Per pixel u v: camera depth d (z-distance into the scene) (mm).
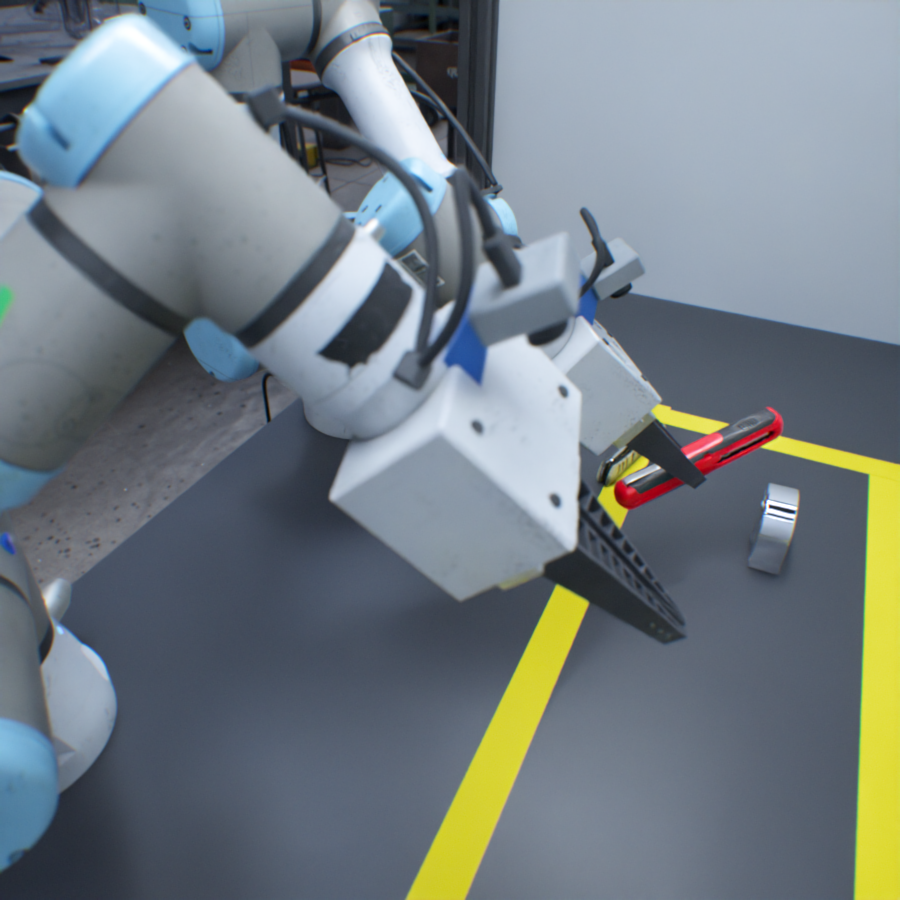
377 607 619
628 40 953
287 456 783
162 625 600
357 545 677
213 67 539
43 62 1694
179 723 530
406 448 272
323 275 263
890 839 471
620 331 1022
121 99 230
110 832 468
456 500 284
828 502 736
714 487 752
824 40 868
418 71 3734
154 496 1839
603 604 366
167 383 2263
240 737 522
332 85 609
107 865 452
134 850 459
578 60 990
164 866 452
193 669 567
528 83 1031
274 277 257
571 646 589
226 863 454
